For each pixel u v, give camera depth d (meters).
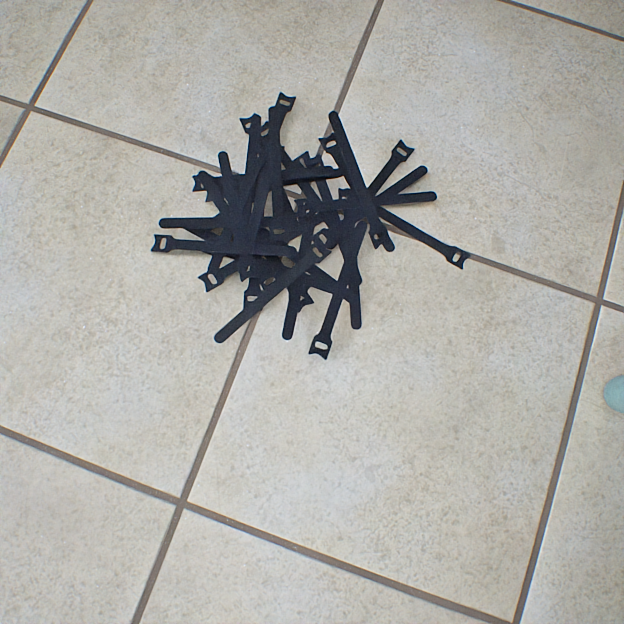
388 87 0.601
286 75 0.604
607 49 0.616
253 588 0.483
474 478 0.506
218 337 0.504
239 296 0.545
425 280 0.550
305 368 0.529
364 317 0.541
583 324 0.541
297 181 0.570
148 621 0.476
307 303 0.536
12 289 0.545
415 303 0.545
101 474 0.506
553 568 0.488
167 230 0.561
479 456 0.511
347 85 0.603
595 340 0.537
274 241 0.546
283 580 0.485
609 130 0.592
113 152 0.581
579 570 0.488
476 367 0.530
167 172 0.576
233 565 0.487
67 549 0.489
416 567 0.488
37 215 0.564
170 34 0.616
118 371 0.527
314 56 0.610
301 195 0.572
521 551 0.491
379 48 0.613
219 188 0.564
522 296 0.547
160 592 0.481
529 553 0.491
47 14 0.622
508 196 0.572
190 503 0.501
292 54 0.610
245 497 0.501
